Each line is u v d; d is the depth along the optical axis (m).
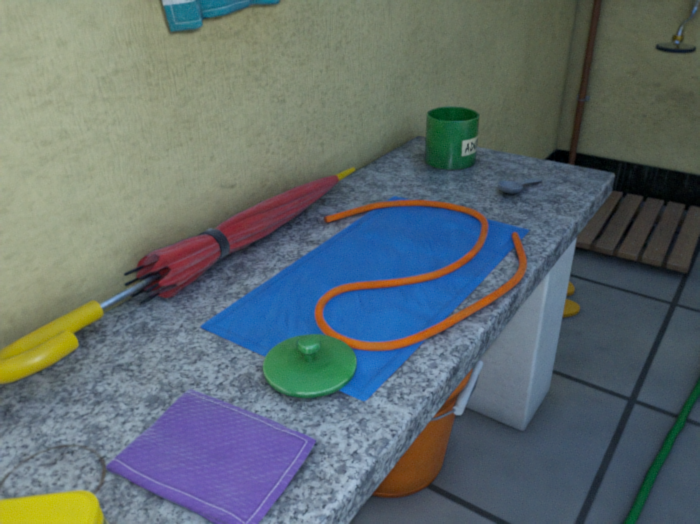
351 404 0.578
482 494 1.033
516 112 1.691
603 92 1.944
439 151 1.063
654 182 1.966
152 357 0.644
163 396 0.592
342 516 0.494
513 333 1.066
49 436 0.550
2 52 0.559
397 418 0.562
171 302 0.733
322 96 0.963
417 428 0.583
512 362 1.094
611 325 1.433
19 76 0.577
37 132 0.605
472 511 1.004
